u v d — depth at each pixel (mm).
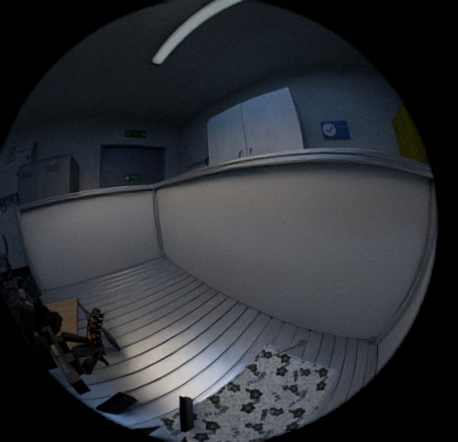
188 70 616
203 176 557
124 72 423
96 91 466
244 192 432
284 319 378
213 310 496
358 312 169
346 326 190
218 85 855
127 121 1136
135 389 105
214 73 680
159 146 1535
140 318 414
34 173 290
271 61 447
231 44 331
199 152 1495
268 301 426
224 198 498
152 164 1592
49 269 355
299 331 307
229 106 1044
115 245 765
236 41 295
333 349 165
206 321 435
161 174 1714
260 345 297
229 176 462
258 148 687
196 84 824
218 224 545
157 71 552
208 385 167
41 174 355
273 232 383
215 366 236
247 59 479
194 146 1543
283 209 349
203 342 334
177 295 595
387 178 108
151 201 950
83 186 940
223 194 498
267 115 582
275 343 290
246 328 388
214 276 628
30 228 247
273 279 403
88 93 425
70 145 699
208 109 1245
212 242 591
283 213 351
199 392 141
